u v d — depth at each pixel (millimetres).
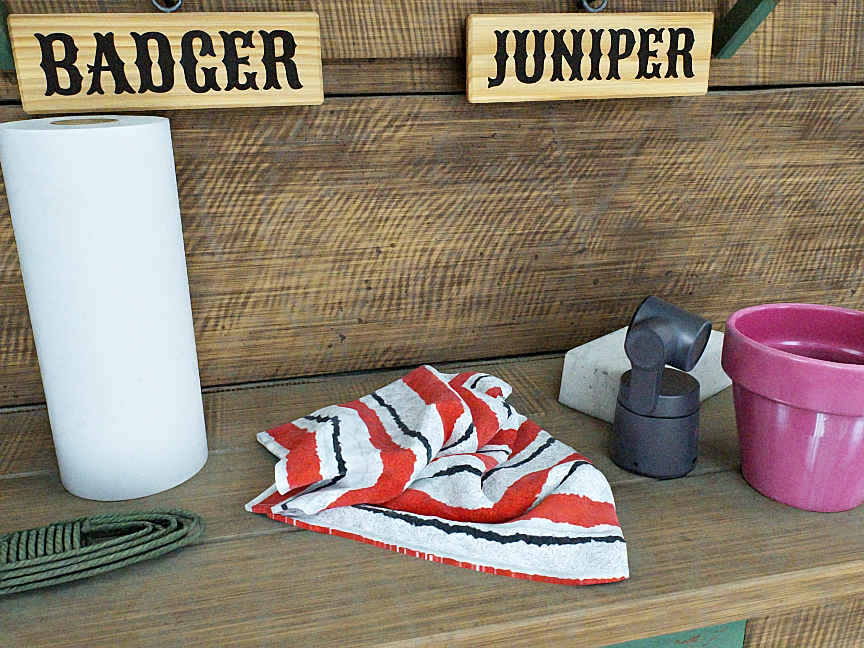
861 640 573
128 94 633
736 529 556
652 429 607
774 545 538
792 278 914
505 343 855
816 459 553
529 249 826
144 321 566
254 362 796
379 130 750
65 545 502
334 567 520
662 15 715
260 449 675
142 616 476
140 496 602
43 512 585
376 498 566
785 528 557
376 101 741
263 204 747
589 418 725
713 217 864
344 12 687
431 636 458
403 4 697
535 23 690
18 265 713
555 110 783
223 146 722
